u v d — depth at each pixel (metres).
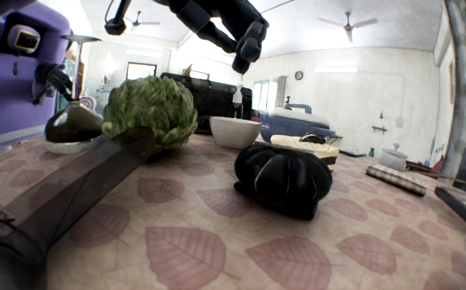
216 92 0.590
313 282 0.053
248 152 0.114
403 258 0.051
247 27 0.125
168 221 0.086
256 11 0.116
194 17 0.119
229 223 0.094
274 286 0.052
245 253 0.071
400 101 2.195
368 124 2.886
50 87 0.186
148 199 0.103
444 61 0.951
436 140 1.485
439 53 0.981
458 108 0.314
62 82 0.199
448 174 0.387
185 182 0.139
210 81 0.579
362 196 0.145
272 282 0.054
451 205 0.072
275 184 0.087
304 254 0.071
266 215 0.106
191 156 0.215
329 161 0.186
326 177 0.091
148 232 0.073
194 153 0.230
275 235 0.086
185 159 0.199
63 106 1.345
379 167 0.222
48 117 0.332
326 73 3.658
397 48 1.988
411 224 0.082
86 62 3.163
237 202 0.119
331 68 3.516
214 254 0.068
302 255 0.070
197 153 0.232
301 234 0.087
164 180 0.136
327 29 2.614
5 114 0.143
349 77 3.149
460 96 0.285
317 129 0.308
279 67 4.980
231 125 0.260
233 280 0.055
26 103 0.217
